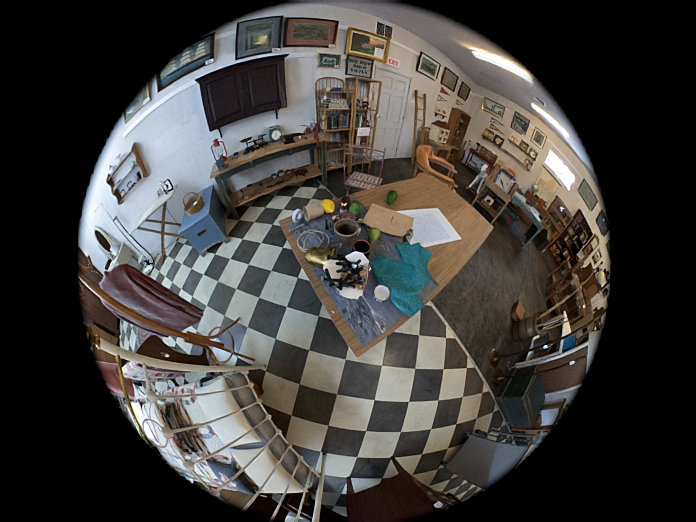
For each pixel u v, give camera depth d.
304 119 1.704
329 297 0.634
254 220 1.916
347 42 0.686
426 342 1.210
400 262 0.720
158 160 0.770
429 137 3.020
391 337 1.242
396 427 0.803
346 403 0.940
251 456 0.292
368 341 0.545
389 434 0.767
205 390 0.463
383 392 0.990
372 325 0.578
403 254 0.738
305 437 0.741
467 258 0.774
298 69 0.968
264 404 0.868
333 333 1.251
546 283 1.547
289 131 1.756
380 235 0.819
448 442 0.610
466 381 0.964
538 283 1.547
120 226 0.650
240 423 0.409
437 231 0.869
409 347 1.192
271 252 1.651
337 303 0.621
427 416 0.831
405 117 2.352
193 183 1.426
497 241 1.984
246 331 1.193
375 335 0.558
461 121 2.617
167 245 1.643
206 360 0.934
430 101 2.093
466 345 1.163
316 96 1.439
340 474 0.508
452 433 0.667
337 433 0.784
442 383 0.991
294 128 1.754
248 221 1.907
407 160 3.263
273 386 0.970
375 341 0.547
